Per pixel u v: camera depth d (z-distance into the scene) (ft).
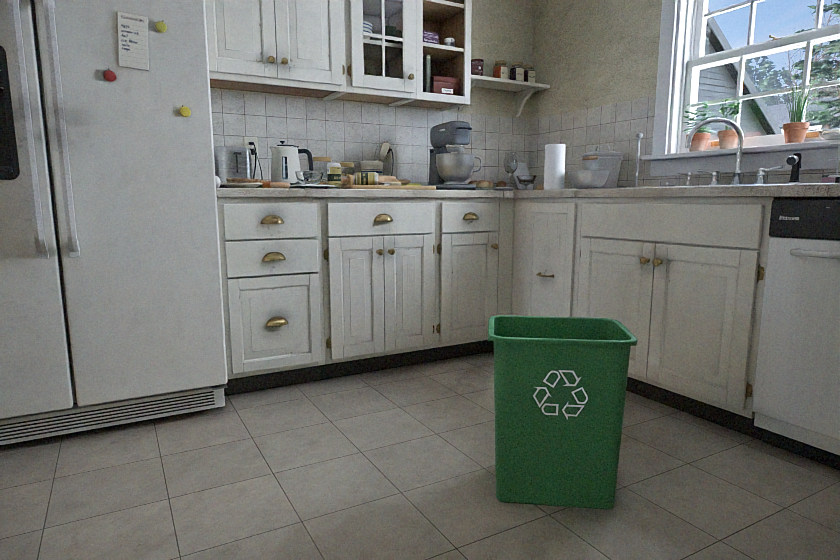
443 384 8.528
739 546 4.549
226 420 7.141
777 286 5.916
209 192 6.761
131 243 6.422
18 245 5.898
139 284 6.523
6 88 5.657
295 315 8.050
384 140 10.500
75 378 6.340
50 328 6.146
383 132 10.467
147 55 6.216
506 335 5.750
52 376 6.220
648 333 7.438
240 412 7.409
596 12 10.333
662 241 7.143
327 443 6.468
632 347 7.715
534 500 5.148
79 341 6.302
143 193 6.411
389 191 8.463
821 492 5.387
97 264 6.283
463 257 9.362
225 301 7.592
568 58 11.039
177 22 6.337
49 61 5.650
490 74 11.494
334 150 10.045
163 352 6.759
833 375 5.514
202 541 4.616
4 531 4.755
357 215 8.300
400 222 8.672
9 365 6.008
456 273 9.346
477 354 10.177
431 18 10.507
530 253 9.432
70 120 5.969
